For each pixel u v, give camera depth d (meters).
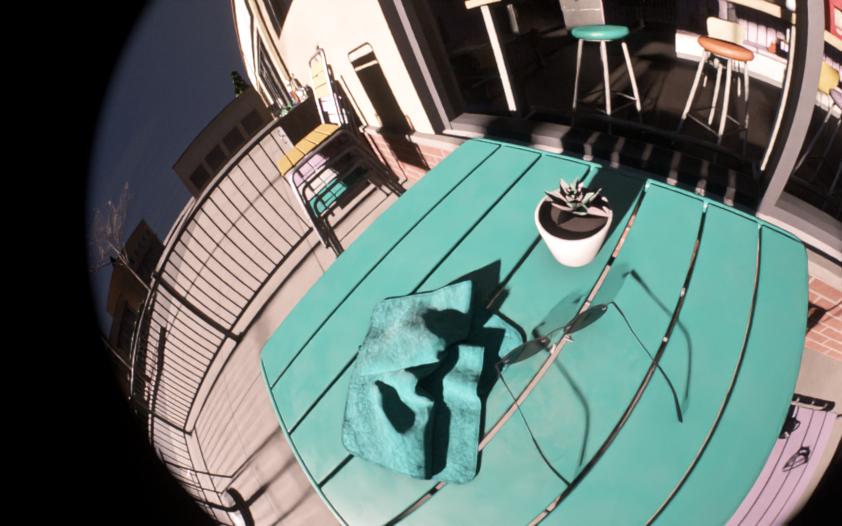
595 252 0.289
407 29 0.889
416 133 1.328
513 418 0.207
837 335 0.292
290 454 0.622
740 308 0.205
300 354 0.298
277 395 0.246
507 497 0.146
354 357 0.289
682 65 2.473
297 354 0.302
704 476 0.101
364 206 1.844
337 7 0.879
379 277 0.372
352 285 0.373
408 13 0.829
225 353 1.120
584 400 0.204
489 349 0.262
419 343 0.251
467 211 0.422
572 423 0.191
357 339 0.304
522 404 0.216
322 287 0.386
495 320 0.284
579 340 0.248
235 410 0.762
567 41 4.080
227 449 0.488
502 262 0.340
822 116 1.253
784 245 0.222
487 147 0.542
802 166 1.013
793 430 0.128
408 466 0.169
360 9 0.820
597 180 0.399
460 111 1.269
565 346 0.248
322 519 0.360
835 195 0.747
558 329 0.240
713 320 0.211
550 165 0.451
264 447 0.614
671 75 2.276
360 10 0.826
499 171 0.474
